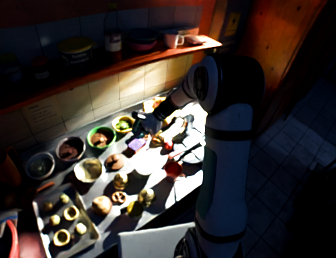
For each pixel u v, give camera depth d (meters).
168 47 1.031
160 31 1.081
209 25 1.402
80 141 1.134
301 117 3.165
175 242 0.491
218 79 0.272
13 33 0.658
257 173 2.220
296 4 1.236
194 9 1.206
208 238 0.318
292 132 2.836
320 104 3.618
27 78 0.716
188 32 1.183
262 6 1.431
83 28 0.841
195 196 1.692
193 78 0.410
